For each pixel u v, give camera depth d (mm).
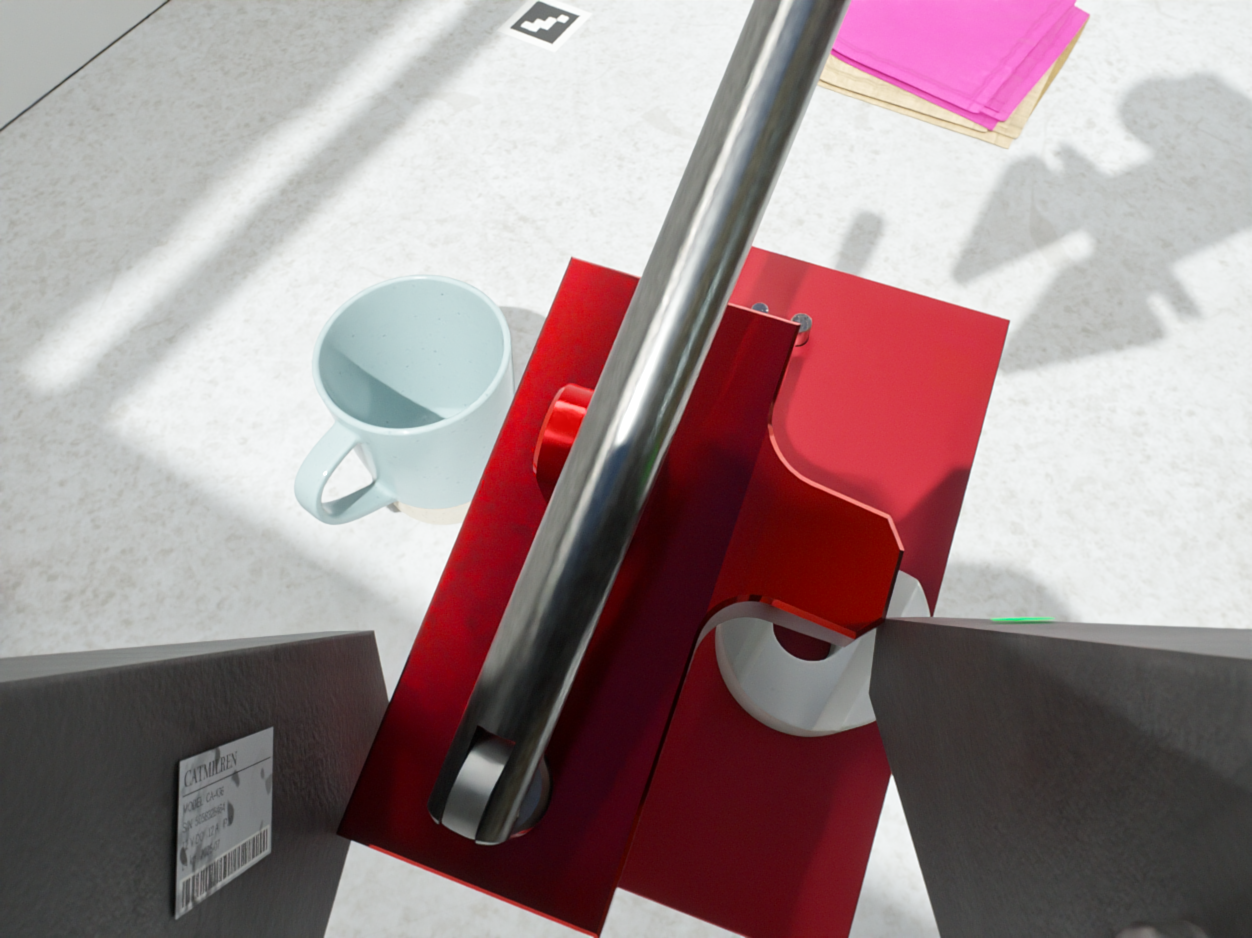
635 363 81
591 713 96
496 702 82
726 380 106
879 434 158
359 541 465
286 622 445
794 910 138
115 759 56
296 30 662
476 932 378
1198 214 554
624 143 597
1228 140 583
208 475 486
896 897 380
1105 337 512
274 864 79
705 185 81
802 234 555
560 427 90
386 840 94
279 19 669
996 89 592
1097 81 613
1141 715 51
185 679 65
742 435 104
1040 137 589
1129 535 454
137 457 492
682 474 103
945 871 86
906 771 98
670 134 600
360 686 104
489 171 588
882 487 156
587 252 553
